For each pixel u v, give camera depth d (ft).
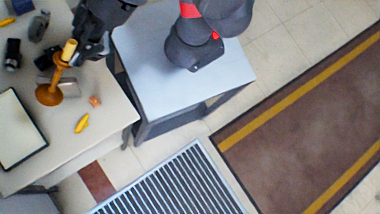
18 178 2.480
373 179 6.531
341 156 6.432
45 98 2.092
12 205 2.733
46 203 4.161
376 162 6.652
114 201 5.061
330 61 6.981
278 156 6.045
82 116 2.742
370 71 7.247
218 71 3.533
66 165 3.966
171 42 3.218
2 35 2.721
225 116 5.973
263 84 6.380
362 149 6.623
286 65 6.649
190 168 5.521
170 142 5.556
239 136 5.932
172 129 5.173
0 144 2.485
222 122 5.925
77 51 1.744
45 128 2.636
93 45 1.733
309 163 6.188
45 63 2.653
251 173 5.808
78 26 1.729
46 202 4.198
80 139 2.690
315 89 6.677
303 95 6.557
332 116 6.620
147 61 3.332
